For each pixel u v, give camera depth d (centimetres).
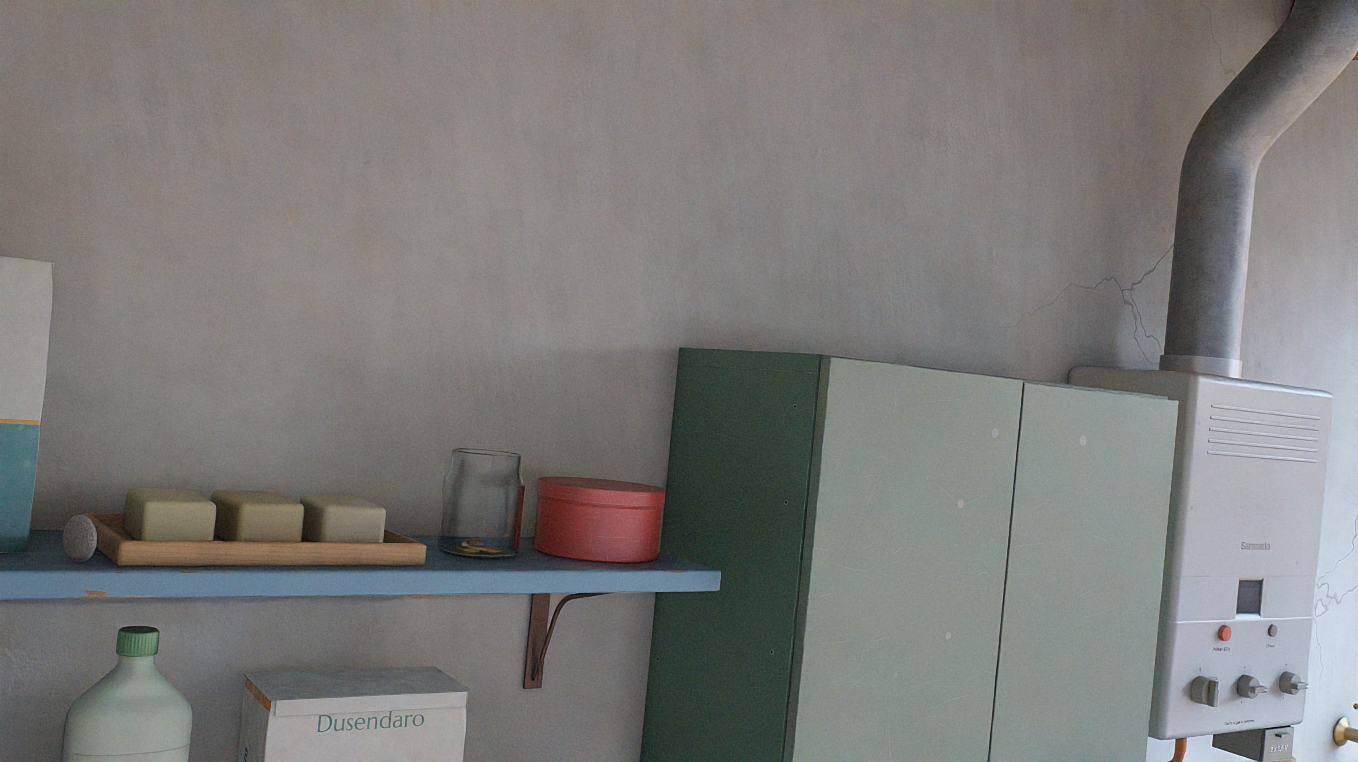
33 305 102.0
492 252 139.1
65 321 116.1
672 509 151.2
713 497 144.5
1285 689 186.9
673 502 151.2
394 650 134.9
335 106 128.9
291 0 126.0
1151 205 201.2
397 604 134.9
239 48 123.5
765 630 134.7
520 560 124.4
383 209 132.1
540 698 144.8
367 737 116.6
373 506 116.3
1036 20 184.8
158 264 120.3
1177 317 190.9
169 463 121.6
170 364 121.3
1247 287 216.2
